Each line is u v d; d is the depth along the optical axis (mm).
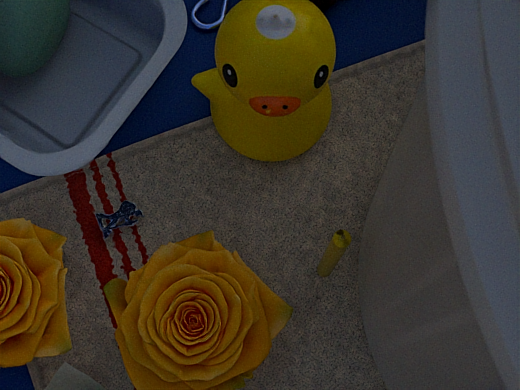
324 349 409
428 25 162
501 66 121
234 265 381
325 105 419
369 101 451
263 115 395
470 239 143
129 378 402
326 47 349
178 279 373
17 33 405
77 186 433
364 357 408
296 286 418
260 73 343
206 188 434
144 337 361
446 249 197
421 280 235
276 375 404
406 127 280
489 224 142
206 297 366
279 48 337
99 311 412
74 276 418
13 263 368
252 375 369
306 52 341
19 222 392
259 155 421
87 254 421
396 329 303
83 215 428
